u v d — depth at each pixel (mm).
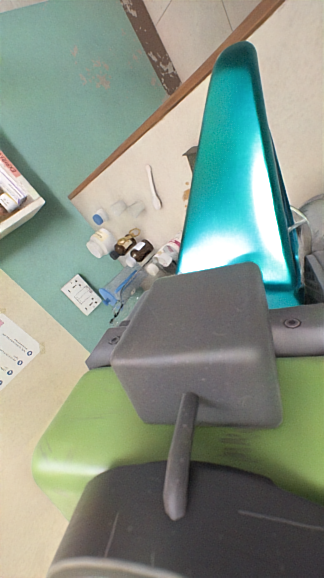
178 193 625
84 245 1062
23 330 934
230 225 116
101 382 78
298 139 389
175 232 743
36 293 958
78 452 61
